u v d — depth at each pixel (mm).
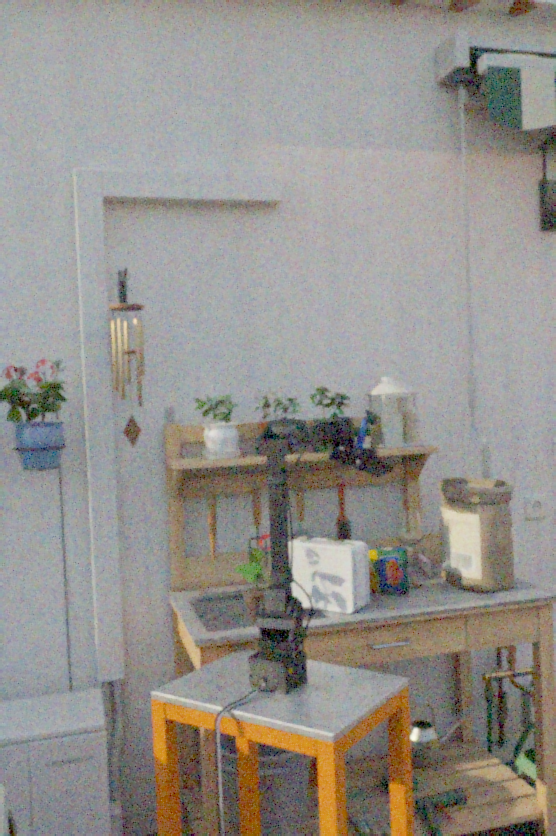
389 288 2657
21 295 2349
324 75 2587
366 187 2631
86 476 2405
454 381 2725
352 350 2625
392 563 2265
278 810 2085
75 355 2392
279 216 2553
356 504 2637
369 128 2631
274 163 2547
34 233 2356
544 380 2818
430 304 2697
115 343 2316
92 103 2395
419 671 2705
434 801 2253
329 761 1465
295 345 2573
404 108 2663
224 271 2508
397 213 2661
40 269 2362
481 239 2745
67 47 2373
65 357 2384
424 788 2382
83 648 2410
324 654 2043
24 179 2346
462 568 2286
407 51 2663
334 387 2611
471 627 2154
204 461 2294
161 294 2457
